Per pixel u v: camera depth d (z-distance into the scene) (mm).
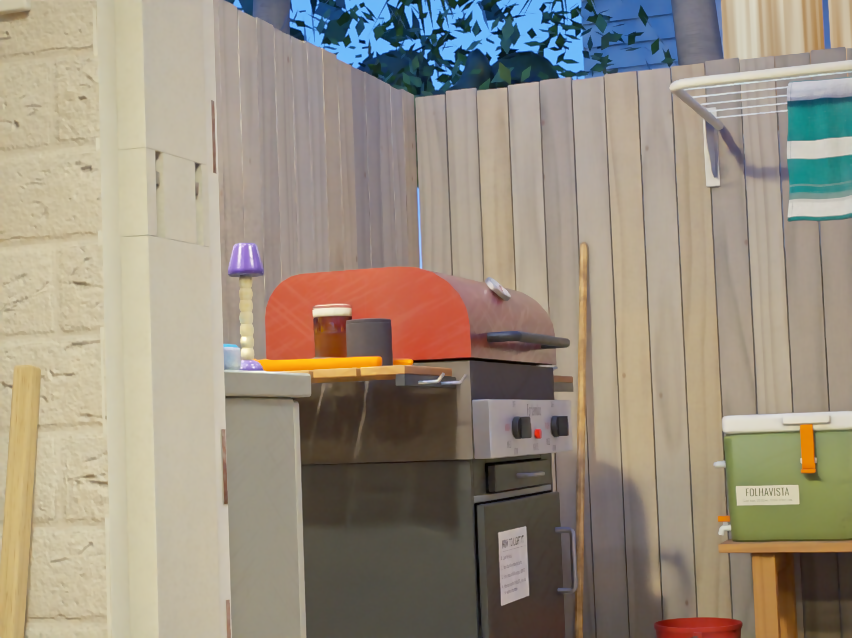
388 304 3353
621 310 4777
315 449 3402
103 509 1454
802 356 4591
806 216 4093
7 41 1514
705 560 4657
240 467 1896
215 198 1680
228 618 1651
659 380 4728
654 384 4733
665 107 4763
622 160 4799
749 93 4680
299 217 4178
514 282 4896
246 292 2057
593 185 4826
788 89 4131
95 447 1460
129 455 1481
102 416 1459
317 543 3400
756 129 4667
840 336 4557
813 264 4594
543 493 3741
